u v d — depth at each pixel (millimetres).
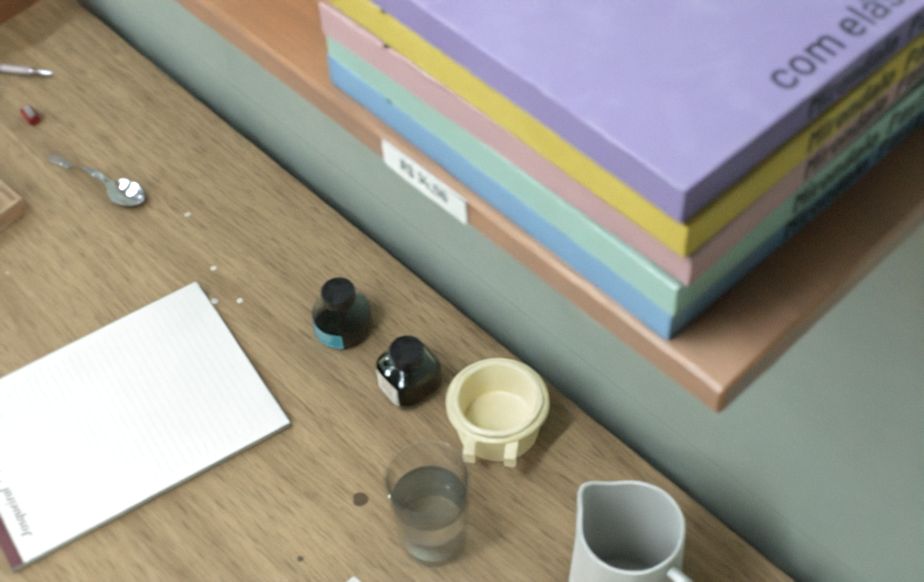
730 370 630
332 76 743
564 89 598
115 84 1711
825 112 612
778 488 1253
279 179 1605
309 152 1590
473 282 1472
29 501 1355
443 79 655
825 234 674
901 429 1063
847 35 612
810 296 652
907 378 1021
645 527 1239
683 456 1352
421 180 718
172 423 1403
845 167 665
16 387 1437
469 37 619
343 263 1528
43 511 1348
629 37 615
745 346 637
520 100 615
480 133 659
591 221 632
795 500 1243
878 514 1155
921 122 712
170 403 1418
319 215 1570
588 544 1260
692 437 1317
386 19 663
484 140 660
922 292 953
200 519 1347
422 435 1394
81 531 1334
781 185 620
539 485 1355
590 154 597
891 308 989
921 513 1107
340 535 1332
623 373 1344
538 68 606
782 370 1139
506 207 682
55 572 1318
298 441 1396
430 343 1460
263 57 776
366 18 677
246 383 1429
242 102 1649
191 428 1399
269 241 1551
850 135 649
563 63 607
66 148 1650
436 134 693
